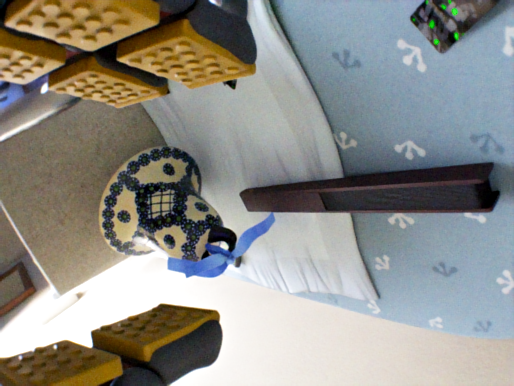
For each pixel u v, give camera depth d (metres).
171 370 0.077
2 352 0.878
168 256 0.361
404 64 0.208
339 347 0.486
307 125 0.284
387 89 0.225
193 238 0.348
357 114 0.251
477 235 0.230
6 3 0.060
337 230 0.324
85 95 0.094
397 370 0.410
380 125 0.242
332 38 0.232
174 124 0.423
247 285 0.725
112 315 0.837
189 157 0.414
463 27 0.168
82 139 0.418
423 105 0.213
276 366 0.502
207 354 0.087
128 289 0.932
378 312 0.347
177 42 0.069
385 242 0.294
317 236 0.350
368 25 0.210
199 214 0.353
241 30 0.081
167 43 0.069
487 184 0.203
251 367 0.519
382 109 0.235
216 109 0.355
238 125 0.345
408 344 0.437
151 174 0.374
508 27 0.154
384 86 0.225
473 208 0.202
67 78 0.083
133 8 0.055
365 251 0.317
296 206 0.318
